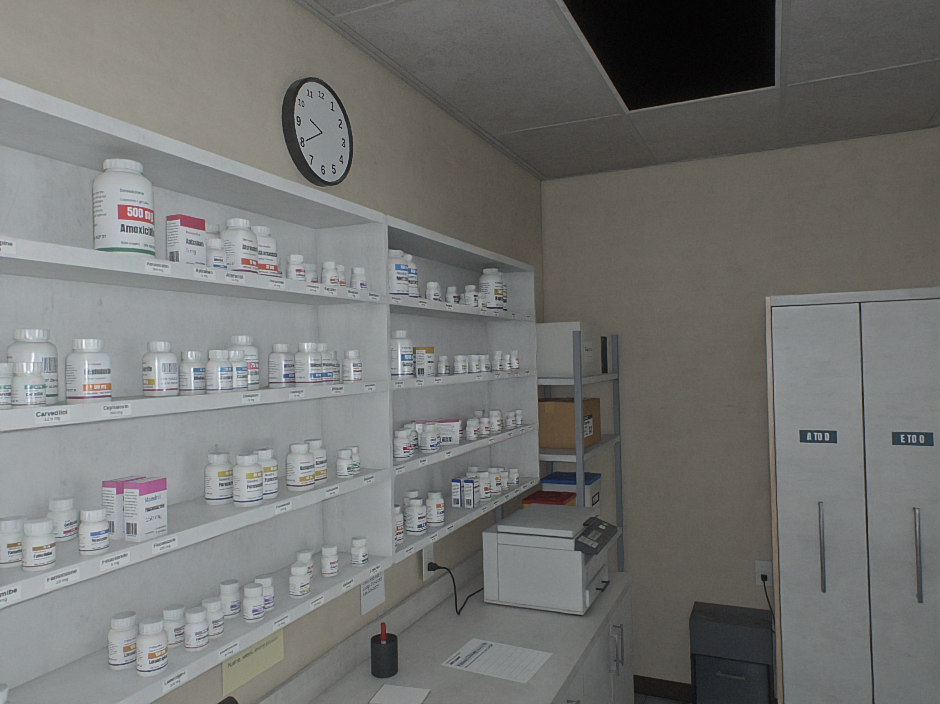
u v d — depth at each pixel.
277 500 1.504
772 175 3.475
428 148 2.667
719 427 3.579
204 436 1.583
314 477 1.643
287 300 1.800
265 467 1.523
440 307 2.209
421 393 2.557
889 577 2.613
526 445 3.093
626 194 3.770
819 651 2.710
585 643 2.220
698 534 3.623
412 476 2.478
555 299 3.935
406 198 2.495
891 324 2.608
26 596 0.978
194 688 1.543
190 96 1.576
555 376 3.288
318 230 1.987
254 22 1.779
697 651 3.312
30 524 1.031
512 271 3.074
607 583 2.632
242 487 1.443
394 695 1.894
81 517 1.115
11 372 1.058
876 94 2.786
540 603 2.507
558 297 3.927
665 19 2.100
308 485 1.622
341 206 1.714
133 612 1.273
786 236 3.449
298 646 1.876
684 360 3.648
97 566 1.079
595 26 2.132
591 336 3.423
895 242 3.262
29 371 1.024
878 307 2.624
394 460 2.058
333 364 1.840
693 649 3.320
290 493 1.581
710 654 3.289
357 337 1.934
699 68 2.467
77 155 1.249
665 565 3.692
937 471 2.551
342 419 1.955
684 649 3.654
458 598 2.661
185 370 1.395
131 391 1.408
